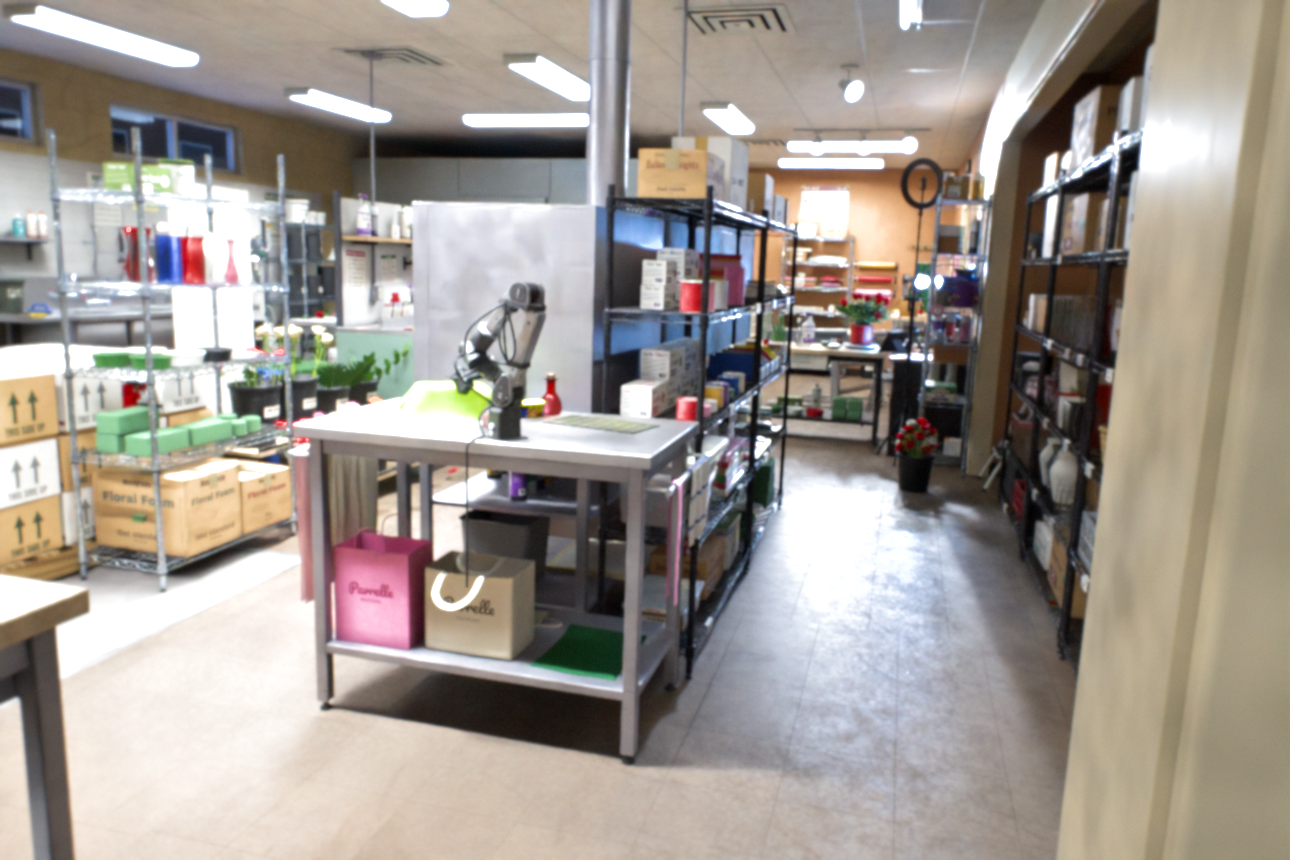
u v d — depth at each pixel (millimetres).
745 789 2491
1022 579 4293
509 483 3630
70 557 3888
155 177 3687
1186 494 281
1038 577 4329
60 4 5111
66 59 6633
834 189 12039
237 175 8619
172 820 2271
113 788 2396
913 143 8468
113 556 4104
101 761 2520
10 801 2326
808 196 12139
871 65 5940
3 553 3620
